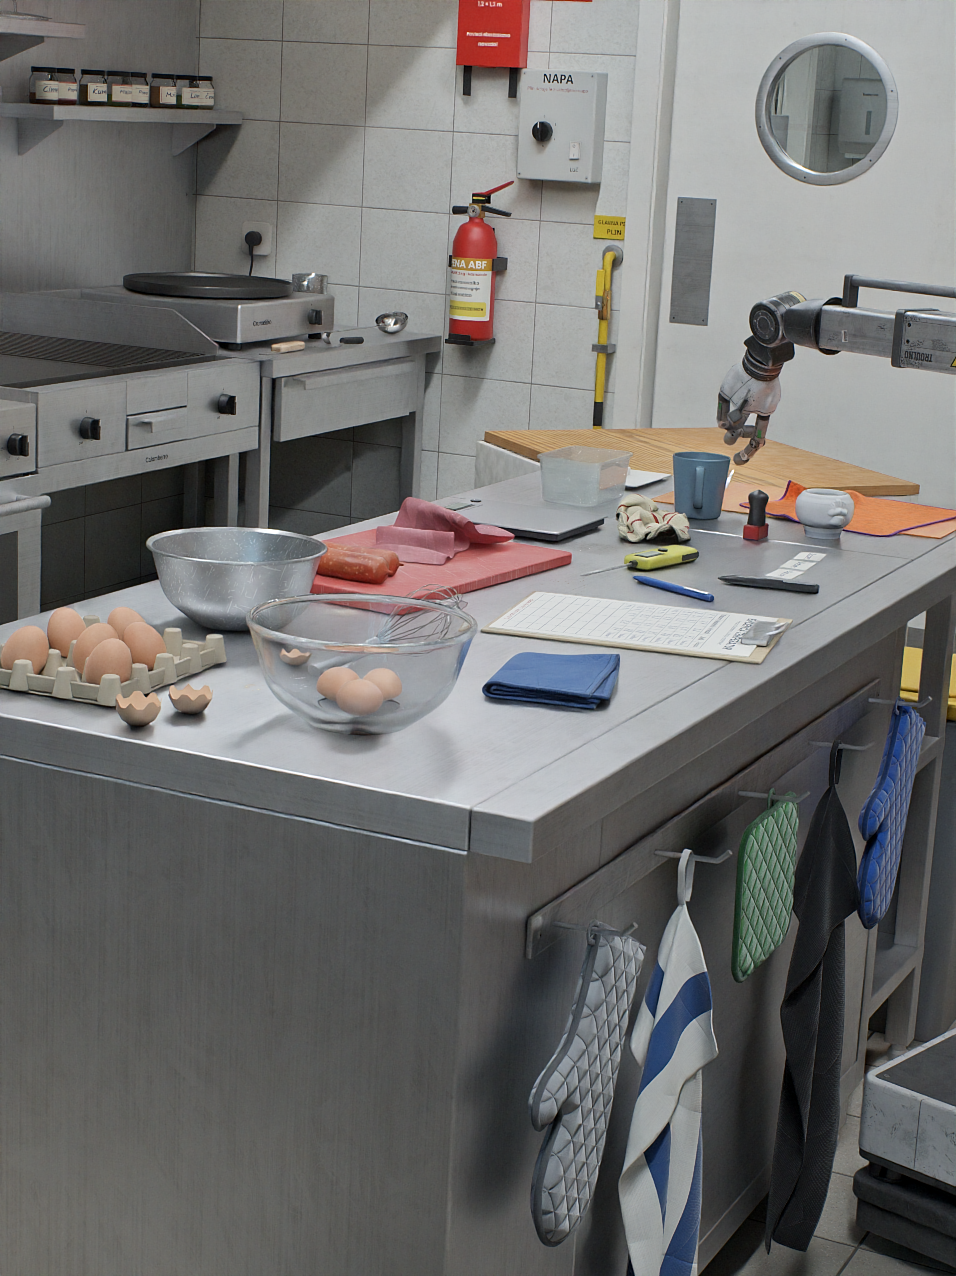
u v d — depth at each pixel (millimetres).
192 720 2158
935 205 5188
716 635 2594
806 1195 2886
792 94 10340
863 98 10470
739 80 5336
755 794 2557
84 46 5496
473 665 2422
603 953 2125
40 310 5266
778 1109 2938
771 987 2829
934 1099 2963
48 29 4952
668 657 2501
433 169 5684
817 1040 2843
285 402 5124
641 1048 2368
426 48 5631
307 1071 2065
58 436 4412
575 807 1993
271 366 5035
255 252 5940
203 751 2059
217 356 5072
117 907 2127
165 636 2380
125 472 4633
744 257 5411
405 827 1970
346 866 2005
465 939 1971
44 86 5206
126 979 2138
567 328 5603
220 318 5154
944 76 5125
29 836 2158
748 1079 2798
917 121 5170
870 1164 3051
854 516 3414
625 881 2284
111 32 5584
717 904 2588
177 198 5943
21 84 5304
